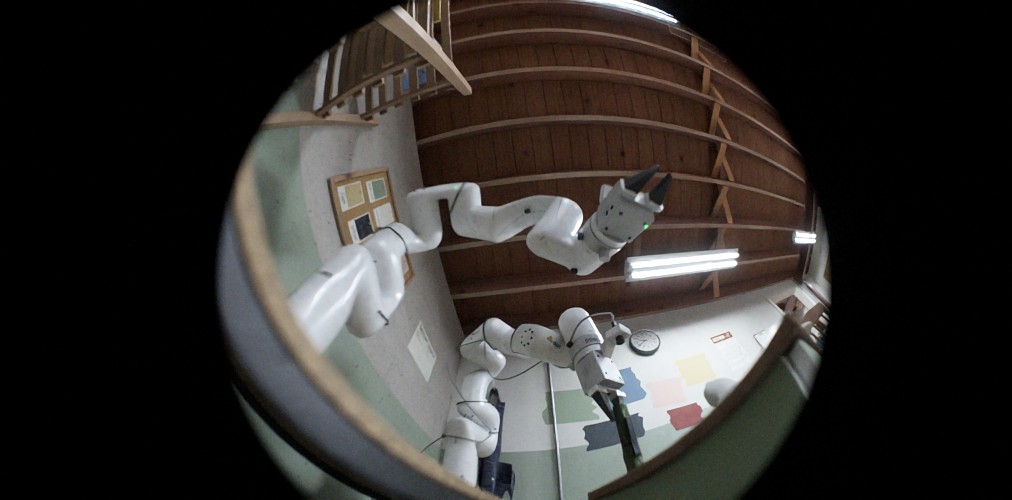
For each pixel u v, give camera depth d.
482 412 0.678
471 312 2.270
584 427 1.214
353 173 0.703
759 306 1.676
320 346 0.223
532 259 2.021
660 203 0.296
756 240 1.852
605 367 0.400
